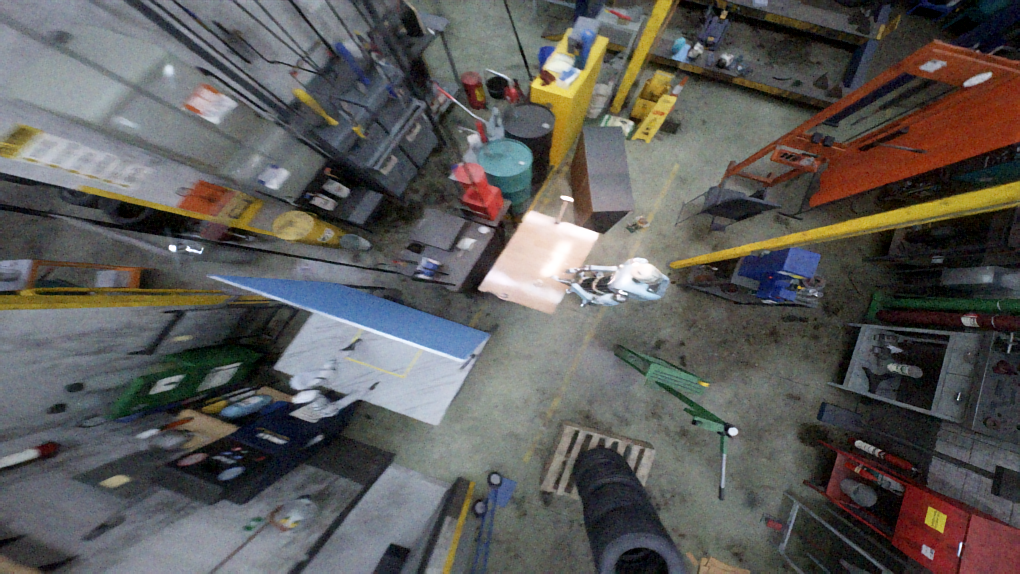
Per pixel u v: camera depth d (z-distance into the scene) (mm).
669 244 2909
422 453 2502
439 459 2494
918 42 3454
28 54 1101
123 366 1926
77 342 1655
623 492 1852
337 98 2016
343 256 2846
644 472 2384
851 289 2837
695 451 2530
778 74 3130
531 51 3363
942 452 2121
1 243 2833
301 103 1914
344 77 512
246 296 2608
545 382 2631
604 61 2662
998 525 1647
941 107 1722
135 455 1692
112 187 1470
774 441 2553
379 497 2431
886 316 2657
